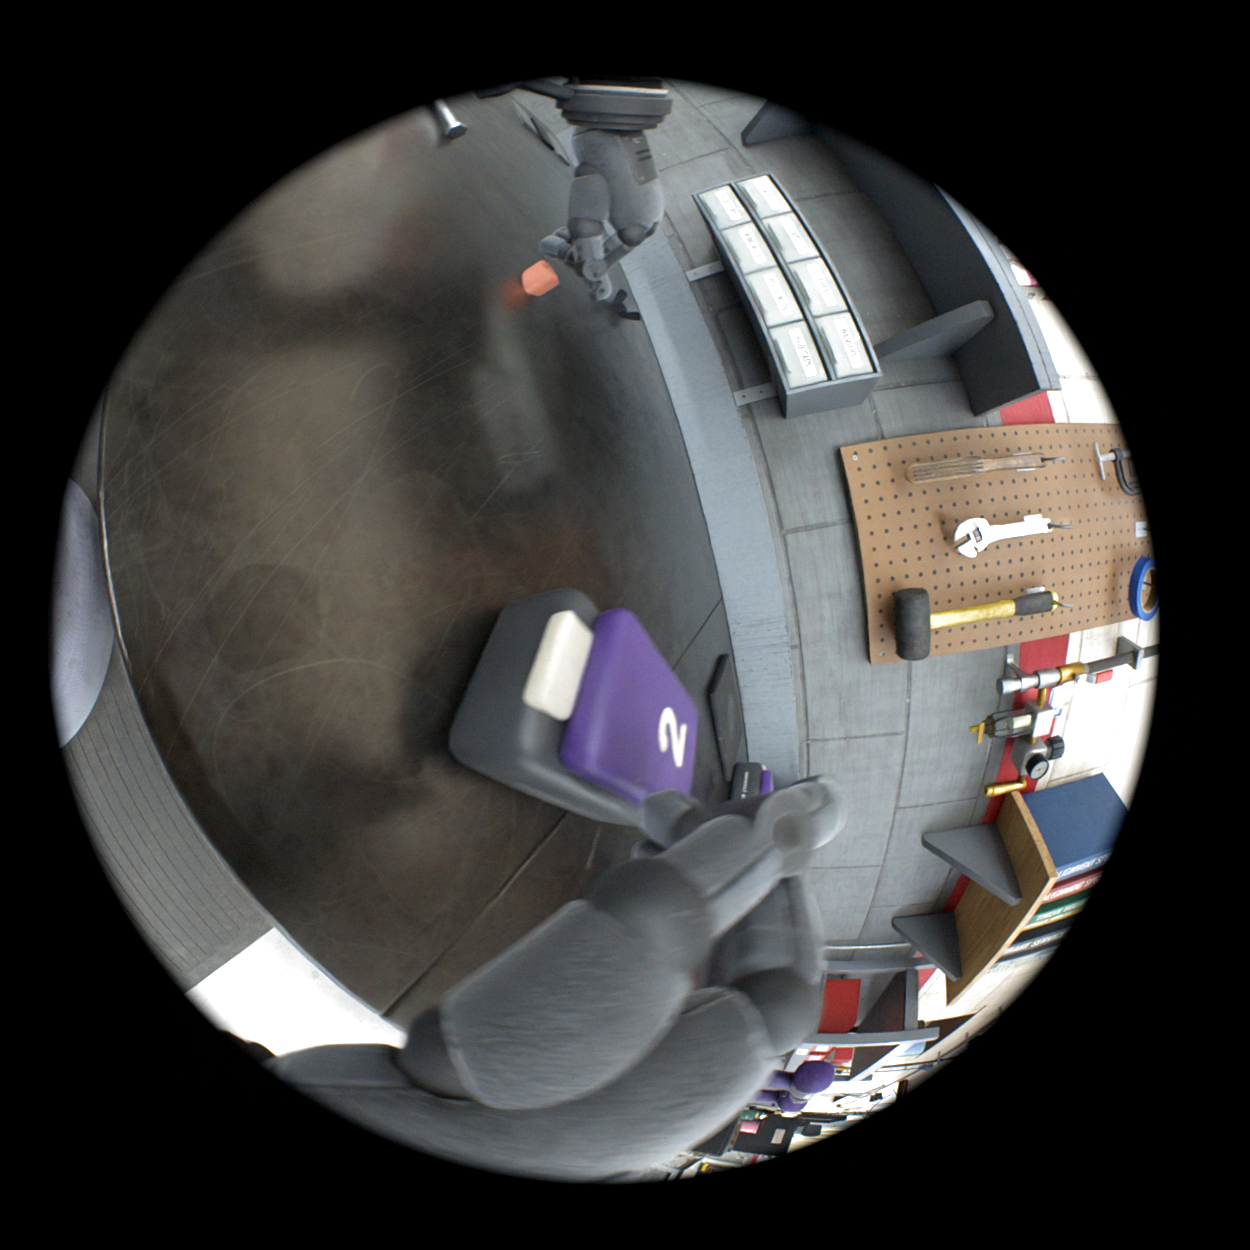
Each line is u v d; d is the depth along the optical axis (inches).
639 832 9.95
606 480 10.98
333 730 3.68
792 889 2.41
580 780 4.99
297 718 3.31
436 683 5.16
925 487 15.82
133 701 13.48
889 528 17.73
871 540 18.51
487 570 6.36
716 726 18.11
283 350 2.98
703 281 17.75
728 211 11.05
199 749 2.22
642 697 5.51
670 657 13.67
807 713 24.58
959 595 16.47
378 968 3.14
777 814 2.32
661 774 5.80
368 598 4.35
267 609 3.14
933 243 7.47
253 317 2.42
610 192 4.67
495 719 4.60
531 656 5.01
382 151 2.95
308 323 3.21
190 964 9.48
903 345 12.49
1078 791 11.66
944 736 19.67
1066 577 11.64
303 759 3.27
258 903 2.25
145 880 9.75
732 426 19.78
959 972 14.47
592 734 4.45
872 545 18.56
